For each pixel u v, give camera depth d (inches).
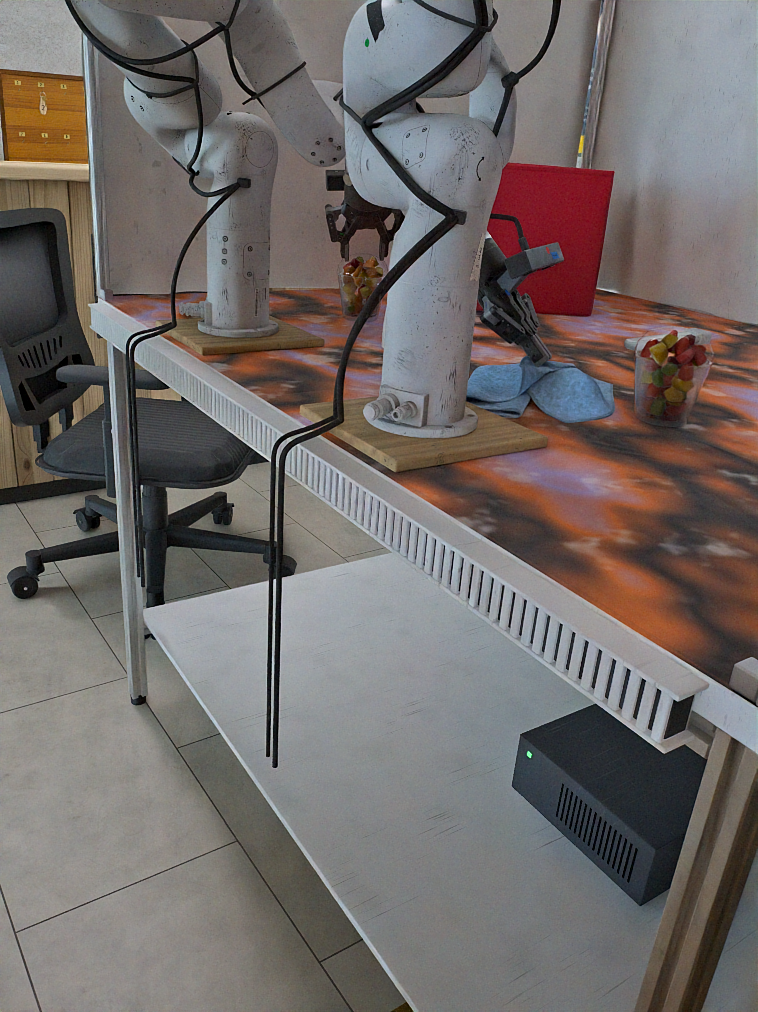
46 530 106.08
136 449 50.76
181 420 92.42
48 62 171.82
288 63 42.97
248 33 41.86
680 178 73.57
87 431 87.05
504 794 54.73
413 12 29.26
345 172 51.05
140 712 74.05
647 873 46.02
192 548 104.21
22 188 98.68
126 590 70.00
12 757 67.59
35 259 91.50
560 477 32.73
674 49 72.13
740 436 39.54
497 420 37.52
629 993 41.91
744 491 32.67
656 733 20.64
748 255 69.28
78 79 175.15
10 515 109.42
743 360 55.95
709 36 69.01
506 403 40.88
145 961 51.61
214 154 46.36
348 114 33.38
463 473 32.41
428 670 67.34
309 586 78.81
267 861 59.62
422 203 31.41
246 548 95.42
